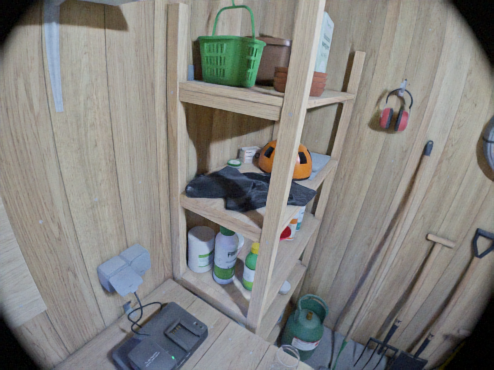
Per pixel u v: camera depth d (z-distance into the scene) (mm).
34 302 470
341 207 1382
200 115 825
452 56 884
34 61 378
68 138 481
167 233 866
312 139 1348
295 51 452
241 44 589
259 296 728
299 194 850
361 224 1348
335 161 1239
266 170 982
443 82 938
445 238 1120
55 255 524
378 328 1486
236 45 589
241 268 1012
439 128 1004
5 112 363
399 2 923
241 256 1078
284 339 1454
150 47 580
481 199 979
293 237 1219
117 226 665
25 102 389
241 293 897
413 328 1349
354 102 1173
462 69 877
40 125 425
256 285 720
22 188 426
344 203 1365
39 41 372
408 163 1123
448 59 897
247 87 680
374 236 1327
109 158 583
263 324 1178
